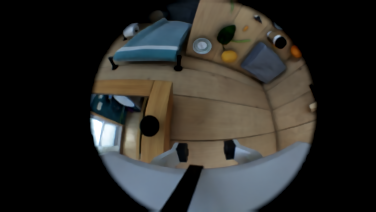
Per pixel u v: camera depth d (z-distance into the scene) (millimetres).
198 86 347
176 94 303
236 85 435
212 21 217
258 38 256
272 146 375
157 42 260
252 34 245
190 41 316
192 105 307
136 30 290
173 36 310
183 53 408
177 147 77
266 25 175
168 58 267
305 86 225
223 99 364
